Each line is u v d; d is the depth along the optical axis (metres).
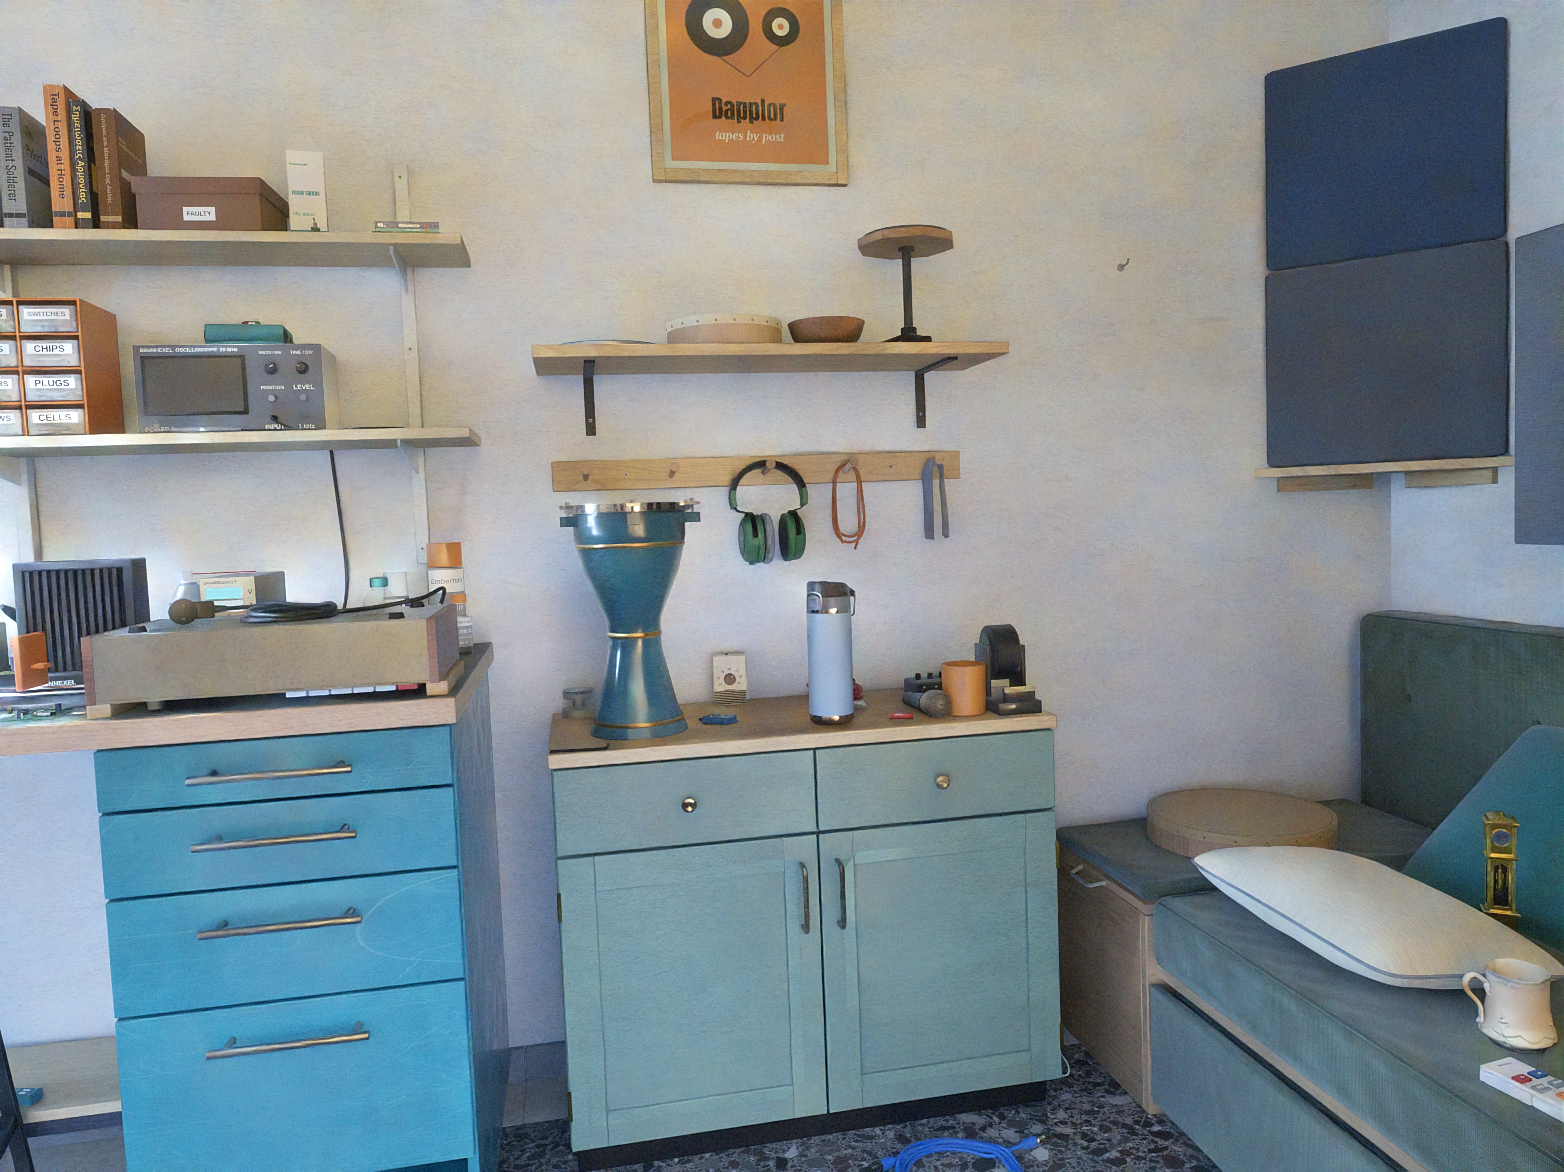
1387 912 1.523
